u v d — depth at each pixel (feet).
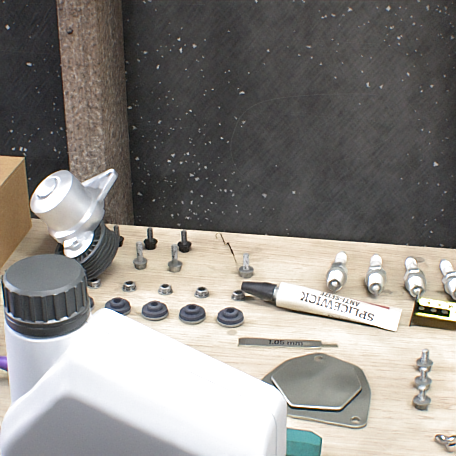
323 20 3.670
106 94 3.679
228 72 3.812
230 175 3.992
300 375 2.915
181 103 3.896
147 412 1.669
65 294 1.670
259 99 3.839
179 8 3.738
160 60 3.836
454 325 3.161
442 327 3.153
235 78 3.818
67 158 4.082
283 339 3.100
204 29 3.756
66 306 1.679
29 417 1.729
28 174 4.144
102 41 3.587
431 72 3.684
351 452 2.662
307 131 3.864
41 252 3.583
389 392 2.879
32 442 1.747
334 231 4.027
